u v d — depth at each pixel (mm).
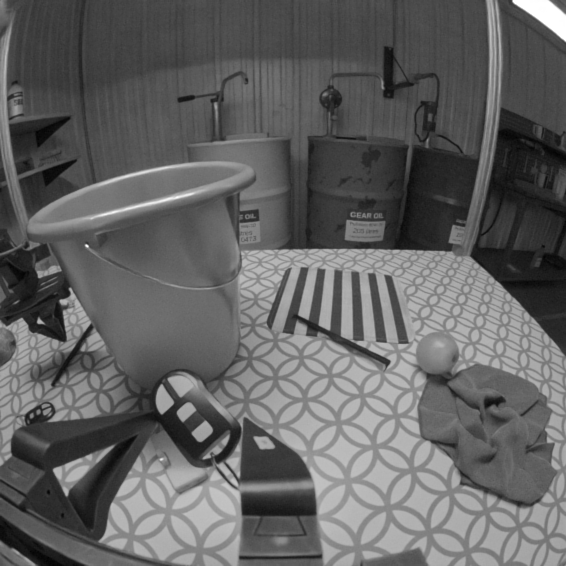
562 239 2149
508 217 2076
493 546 159
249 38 1279
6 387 313
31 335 434
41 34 633
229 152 1131
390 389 362
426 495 232
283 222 1476
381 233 1425
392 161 1202
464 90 1448
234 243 311
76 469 237
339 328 470
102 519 71
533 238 2209
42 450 54
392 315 497
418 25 1182
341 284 586
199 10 1103
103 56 1168
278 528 51
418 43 1274
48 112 1037
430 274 631
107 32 1057
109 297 232
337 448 293
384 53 1333
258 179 1238
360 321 484
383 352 423
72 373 367
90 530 62
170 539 194
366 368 397
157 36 1172
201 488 248
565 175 1731
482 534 176
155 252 222
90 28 988
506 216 2085
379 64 1404
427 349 355
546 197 1336
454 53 1286
